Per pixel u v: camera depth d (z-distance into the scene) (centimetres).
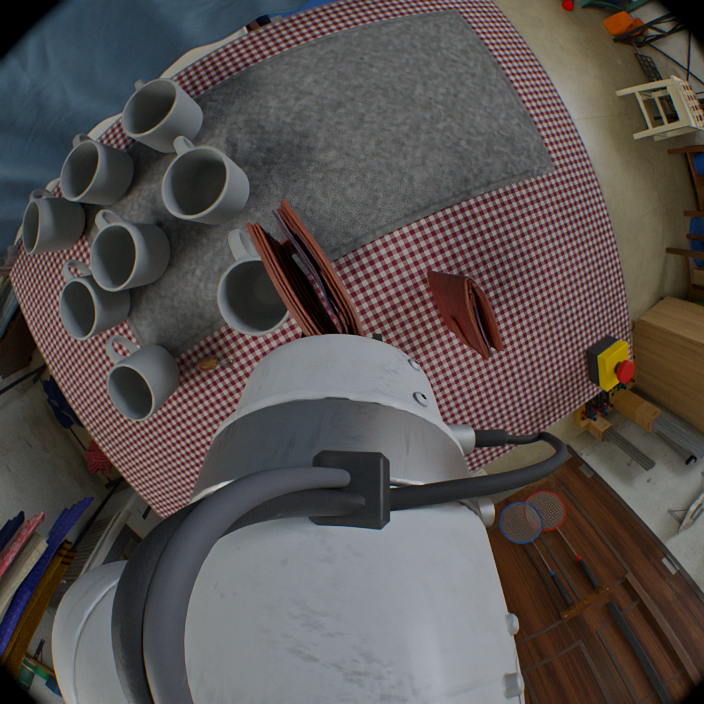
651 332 115.1
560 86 84.2
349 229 35.7
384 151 32.5
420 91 29.5
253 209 33.8
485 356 29.7
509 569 109.0
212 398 42.1
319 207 34.5
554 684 49.9
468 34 25.4
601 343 43.4
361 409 6.2
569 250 38.7
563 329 43.1
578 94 85.1
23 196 22.6
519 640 75.7
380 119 30.9
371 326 40.6
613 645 49.3
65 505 101.4
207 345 39.4
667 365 108.8
